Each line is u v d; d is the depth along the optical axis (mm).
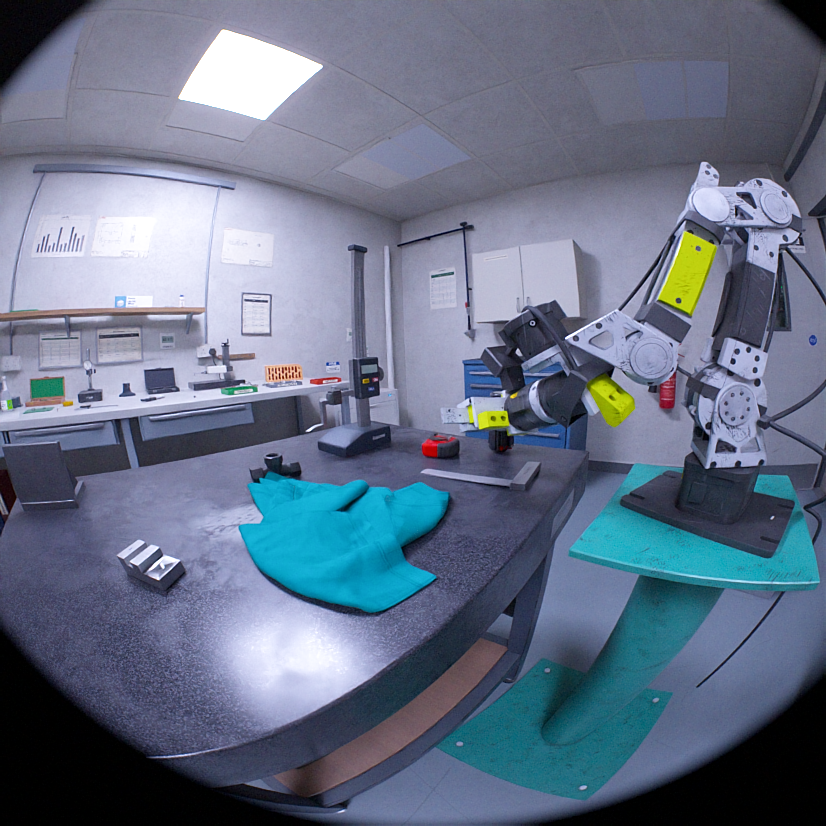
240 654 118
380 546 263
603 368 299
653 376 256
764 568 123
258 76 898
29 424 528
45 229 771
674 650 194
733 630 423
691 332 1794
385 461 567
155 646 89
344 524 322
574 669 553
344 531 308
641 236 1936
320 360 2546
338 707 91
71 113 433
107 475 354
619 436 2149
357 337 668
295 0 466
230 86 904
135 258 1353
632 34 581
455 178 2321
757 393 207
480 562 263
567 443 1851
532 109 1360
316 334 2513
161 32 332
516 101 1299
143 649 78
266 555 236
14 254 608
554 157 1899
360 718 99
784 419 1194
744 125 879
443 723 309
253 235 2015
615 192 1993
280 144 1586
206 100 943
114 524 229
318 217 2461
